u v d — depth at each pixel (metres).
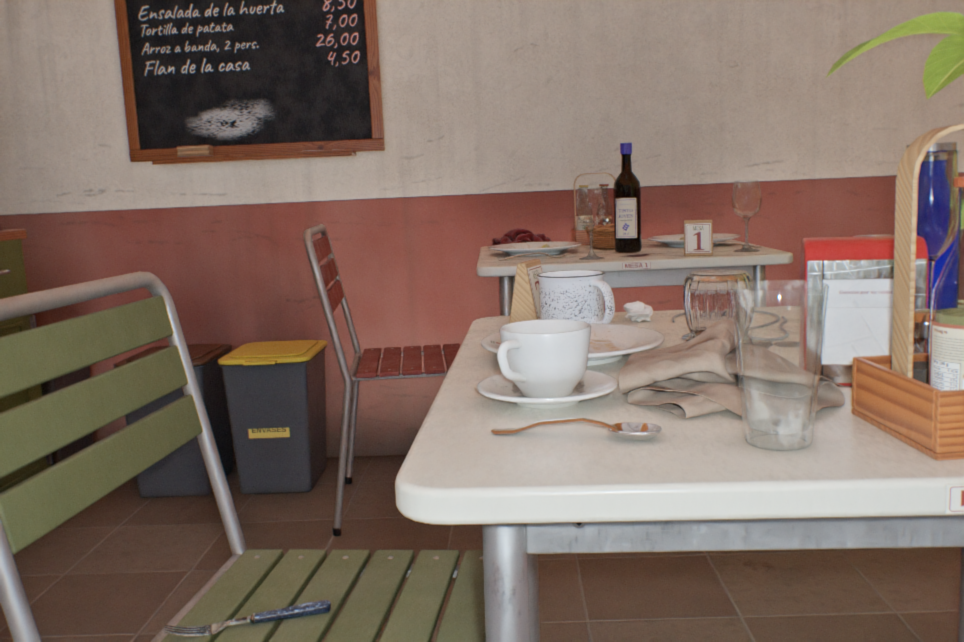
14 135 3.090
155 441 1.135
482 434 0.724
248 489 2.865
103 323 1.082
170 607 2.098
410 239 3.107
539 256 2.485
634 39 2.986
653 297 3.114
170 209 3.113
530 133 3.041
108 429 3.240
